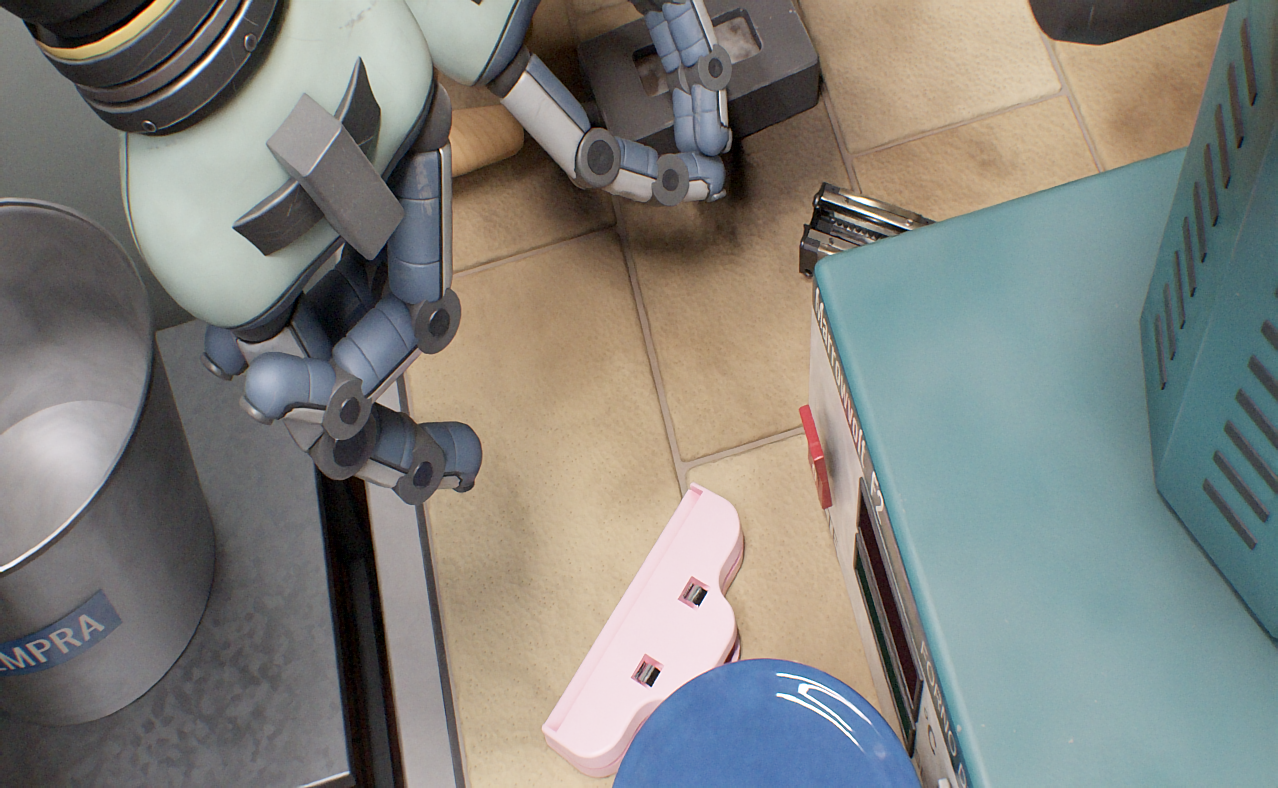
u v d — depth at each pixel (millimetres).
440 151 436
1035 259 578
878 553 562
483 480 702
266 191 394
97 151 1346
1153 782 487
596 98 762
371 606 1592
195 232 395
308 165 377
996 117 774
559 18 824
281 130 386
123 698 1191
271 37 379
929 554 527
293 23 386
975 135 769
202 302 409
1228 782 486
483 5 627
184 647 1218
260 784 1169
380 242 399
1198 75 776
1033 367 557
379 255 465
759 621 661
